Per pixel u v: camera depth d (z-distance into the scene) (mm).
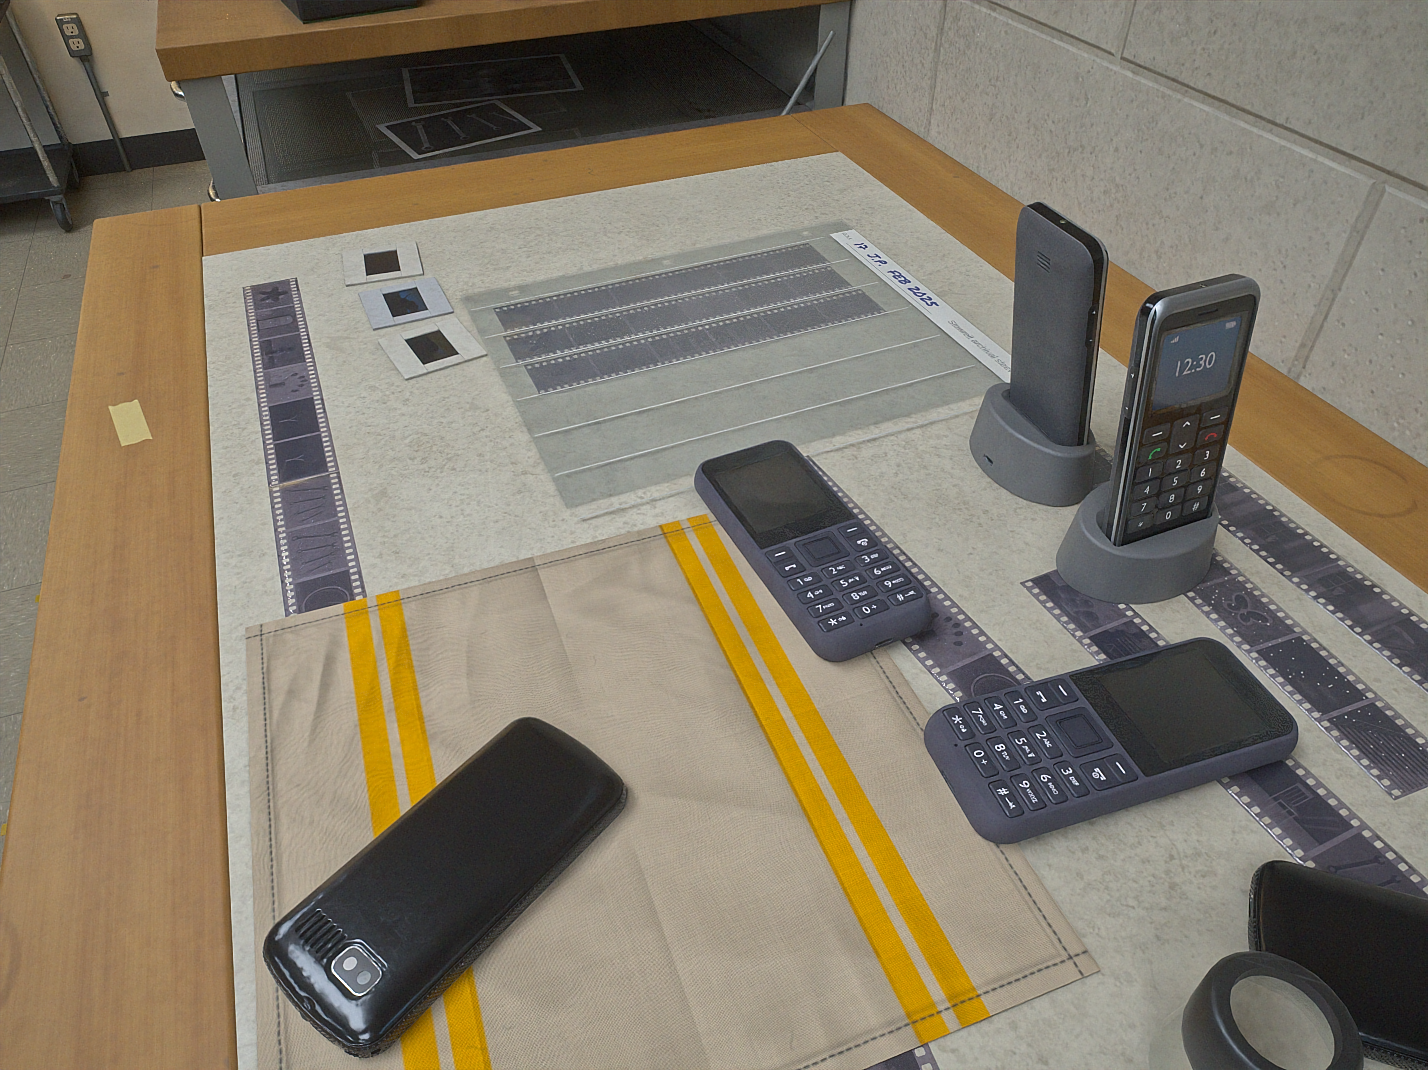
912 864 343
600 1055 297
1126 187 658
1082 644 420
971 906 332
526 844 335
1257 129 556
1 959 321
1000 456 492
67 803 364
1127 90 636
